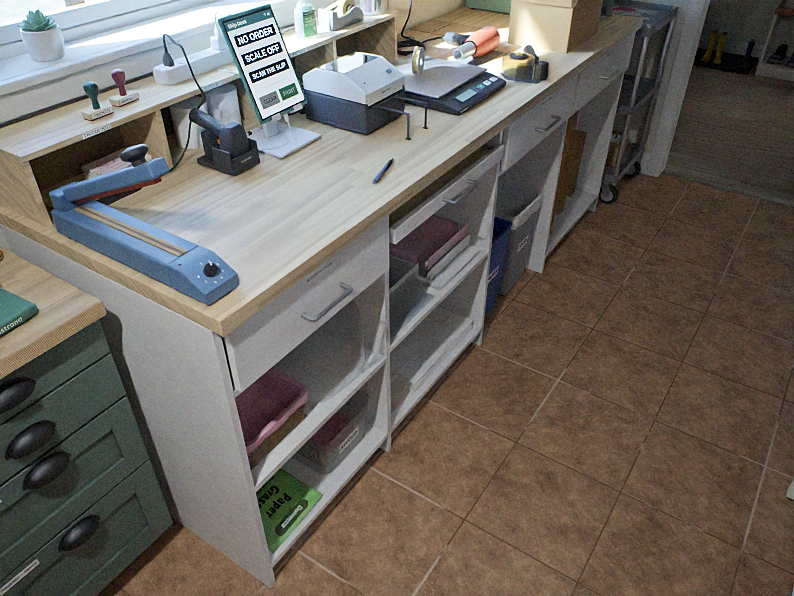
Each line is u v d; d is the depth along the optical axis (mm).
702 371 2306
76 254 1302
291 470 1861
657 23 2771
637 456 2010
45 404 1256
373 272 1525
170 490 1727
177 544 1776
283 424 1521
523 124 1992
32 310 1193
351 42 2242
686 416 2138
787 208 3222
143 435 1626
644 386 2248
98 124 1392
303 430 1574
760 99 4394
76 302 1242
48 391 1252
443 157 1625
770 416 2136
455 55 2163
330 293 1399
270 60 1598
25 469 1270
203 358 1221
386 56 2231
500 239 2338
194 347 1219
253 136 1705
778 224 3101
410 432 2088
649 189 3385
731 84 4627
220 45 1682
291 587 1678
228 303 1155
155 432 1567
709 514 1844
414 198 1706
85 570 1513
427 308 1919
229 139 1508
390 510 1859
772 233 3037
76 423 1335
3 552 1299
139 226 1254
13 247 1472
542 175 2543
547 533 1799
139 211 1417
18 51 1514
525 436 2073
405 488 1918
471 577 1698
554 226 2921
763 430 2089
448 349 2231
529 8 2277
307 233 1342
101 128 1388
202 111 1562
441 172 1616
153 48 1640
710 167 3584
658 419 2128
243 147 1548
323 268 1343
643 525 1817
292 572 1711
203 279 1142
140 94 1534
